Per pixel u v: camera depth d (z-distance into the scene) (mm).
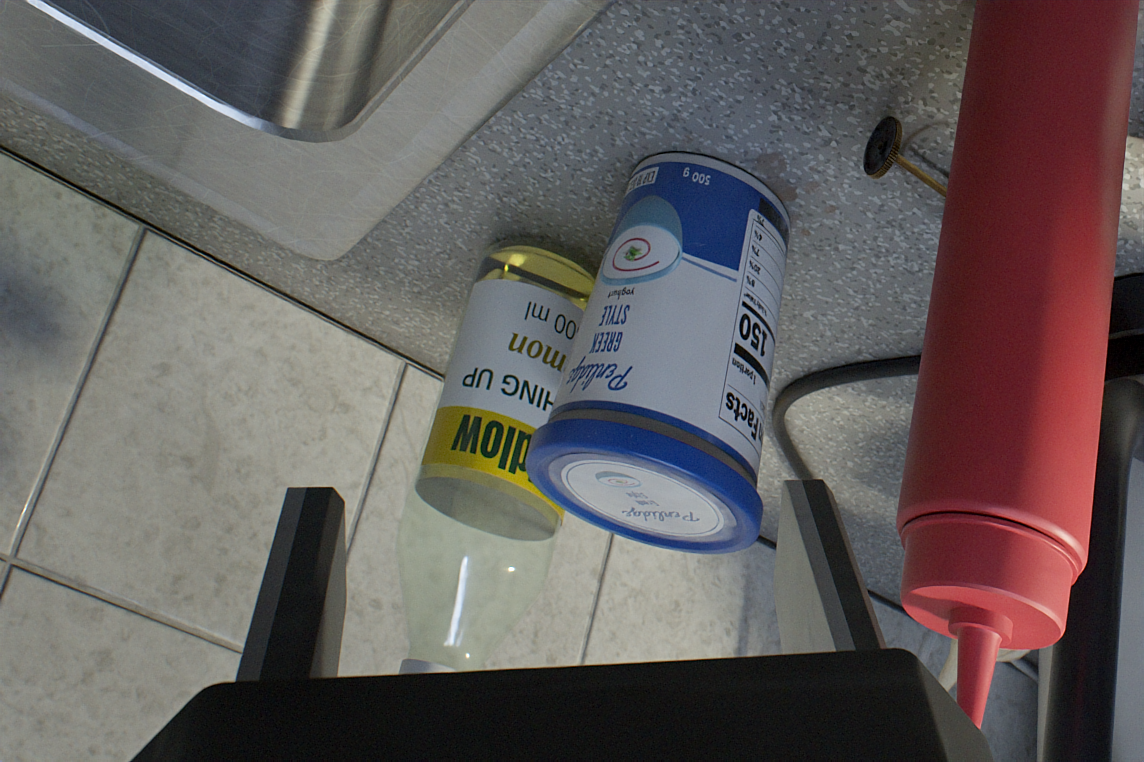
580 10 513
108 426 712
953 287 391
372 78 614
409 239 699
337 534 222
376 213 674
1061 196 396
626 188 618
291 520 220
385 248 713
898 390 728
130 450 716
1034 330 378
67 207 722
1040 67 412
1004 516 358
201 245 756
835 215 601
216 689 168
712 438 536
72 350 709
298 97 641
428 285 738
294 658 191
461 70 563
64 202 722
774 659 189
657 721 176
